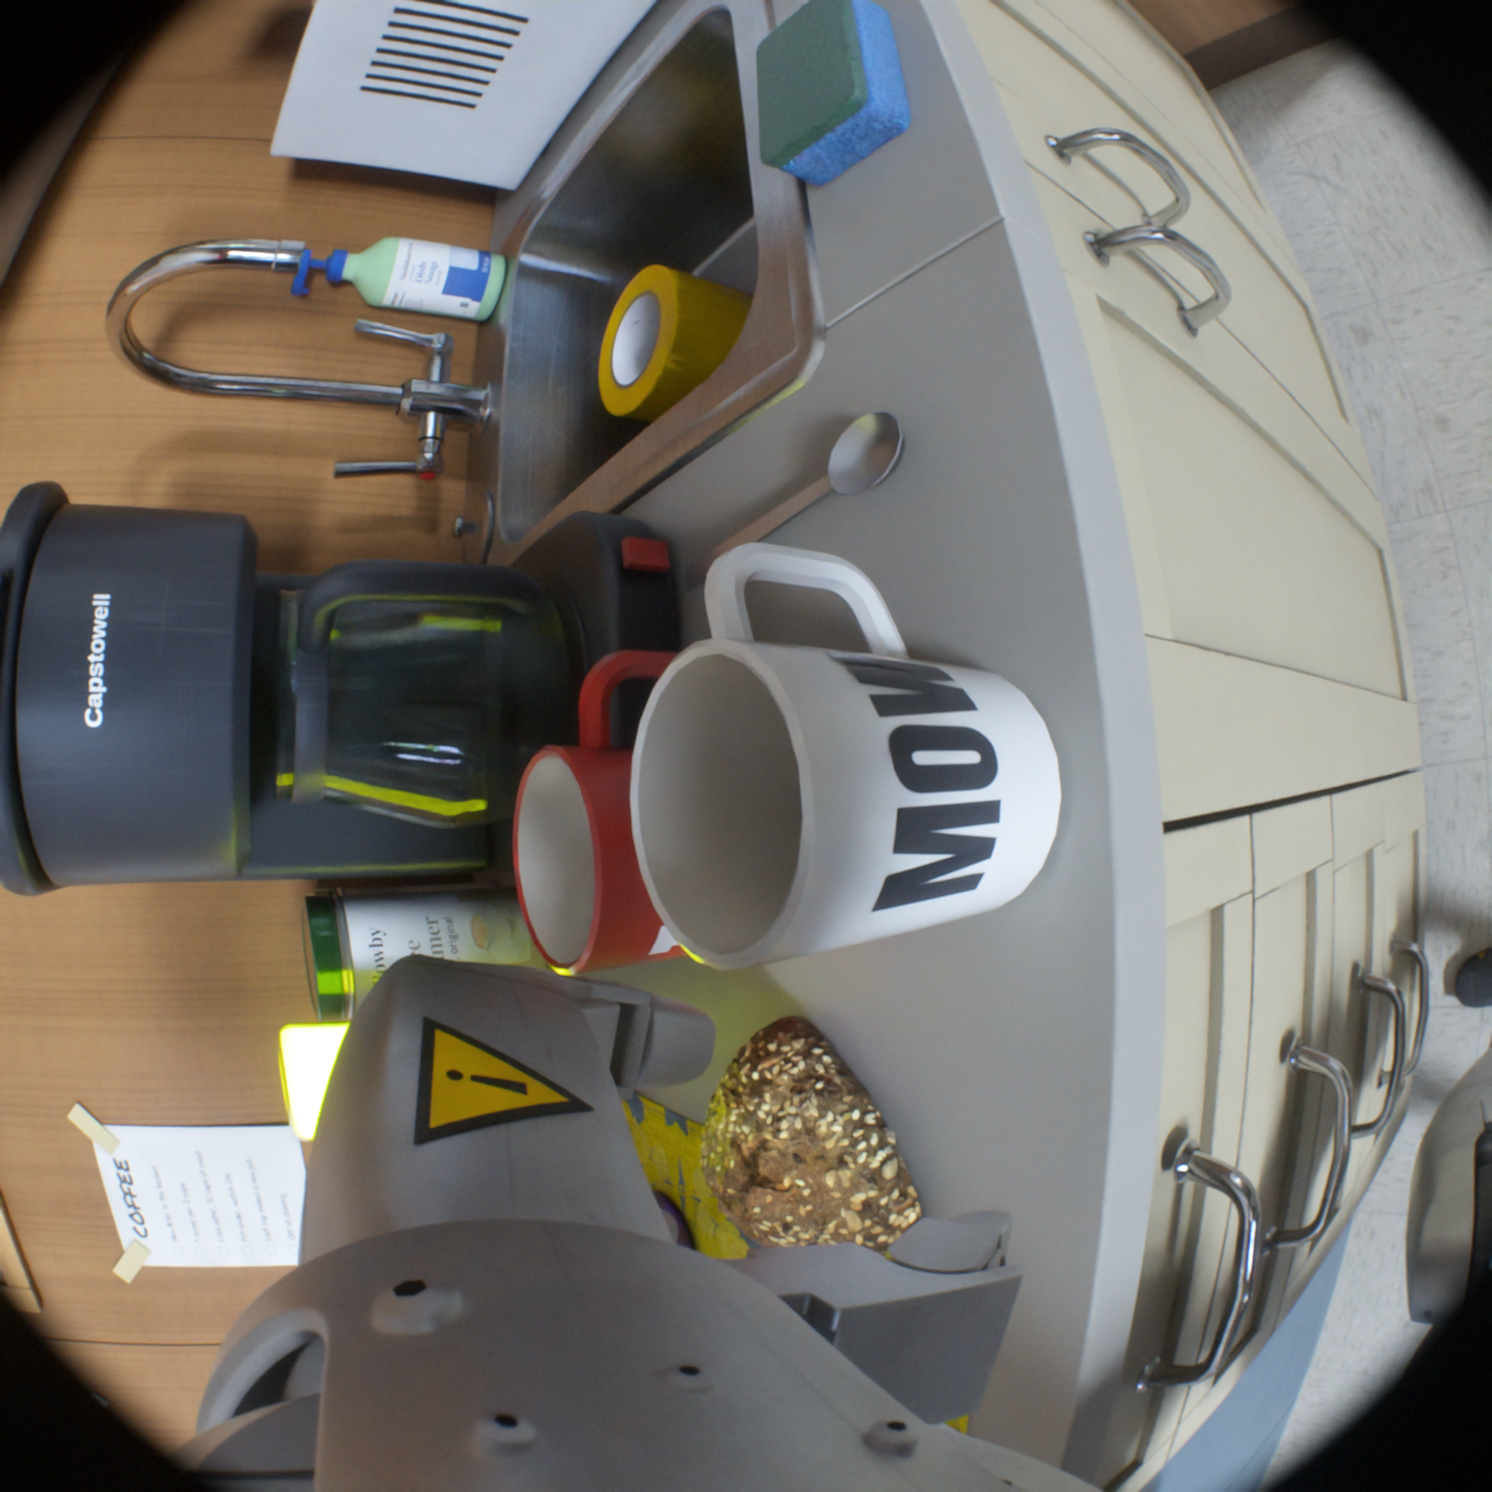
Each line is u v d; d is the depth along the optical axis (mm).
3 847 224
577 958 276
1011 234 237
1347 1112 328
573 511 518
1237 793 327
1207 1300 306
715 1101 321
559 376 689
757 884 247
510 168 629
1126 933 216
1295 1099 391
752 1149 289
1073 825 228
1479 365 625
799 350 326
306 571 648
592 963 274
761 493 355
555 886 328
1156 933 226
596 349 710
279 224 635
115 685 253
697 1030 197
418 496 713
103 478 538
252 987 581
